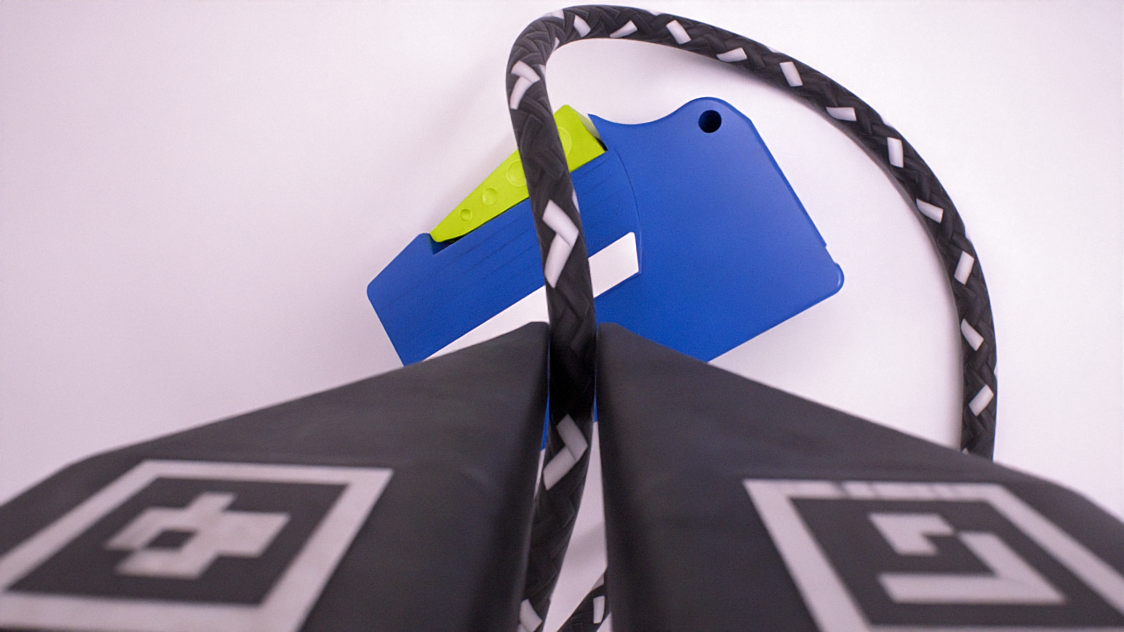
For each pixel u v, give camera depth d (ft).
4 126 0.932
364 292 0.773
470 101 0.717
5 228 0.946
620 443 0.203
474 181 0.722
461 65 0.717
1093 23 0.545
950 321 0.596
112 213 0.881
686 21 0.587
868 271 0.613
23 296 0.945
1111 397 0.562
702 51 0.600
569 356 0.366
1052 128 0.560
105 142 0.876
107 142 0.875
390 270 0.639
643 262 0.569
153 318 0.873
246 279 0.822
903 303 0.606
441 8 0.718
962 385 0.596
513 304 0.604
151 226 0.862
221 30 0.806
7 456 0.982
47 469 0.957
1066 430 0.574
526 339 0.336
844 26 0.603
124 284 0.884
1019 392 0.583
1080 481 0.574
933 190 0.568
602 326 0.386
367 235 0.766
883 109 0.599
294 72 0.780
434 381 0.245
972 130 0.579
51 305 0.929
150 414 0.887
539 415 0.298
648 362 0.286
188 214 0.842
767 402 0.225
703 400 0.226
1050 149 0.562
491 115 0.711
